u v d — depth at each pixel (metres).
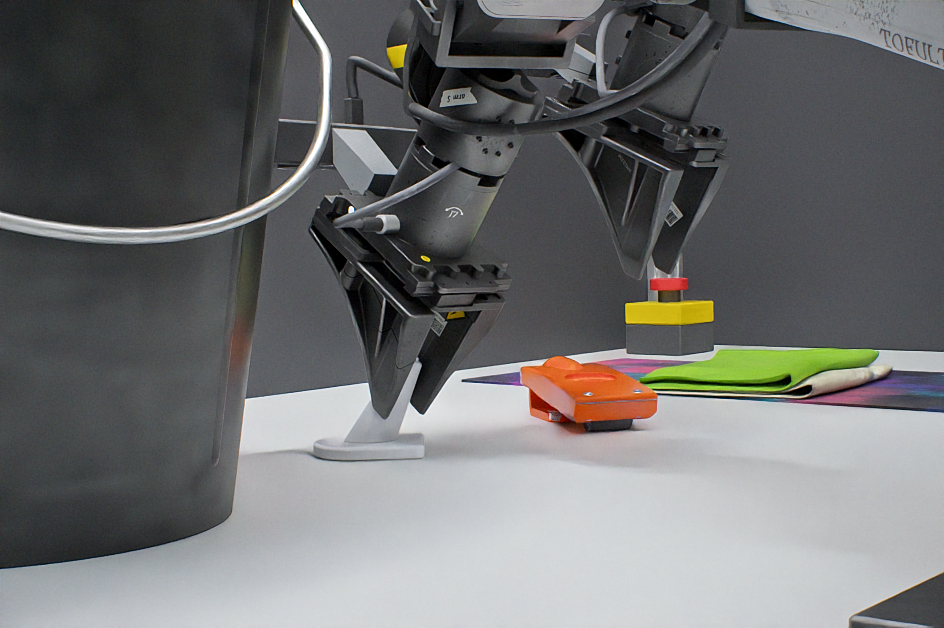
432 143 0.835
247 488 0.792
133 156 0.604
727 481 0.774
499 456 0.882
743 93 1.644
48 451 0.607
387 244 0.850
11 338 0.593
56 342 0.600
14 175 0.581
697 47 0.735
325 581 0.572
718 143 0.967
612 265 1.650
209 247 0.645
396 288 0.857
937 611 0.324
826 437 0.925
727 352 1.326
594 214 1.623
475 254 0.885
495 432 0.990
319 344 1.307
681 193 0.999
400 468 0.847
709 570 0.573
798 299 1.616
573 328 1.596
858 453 0.857
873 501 0.707
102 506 0.623
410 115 0.859
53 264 0.594
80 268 0.599
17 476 0.604
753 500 0.718
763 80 1.628
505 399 1.186
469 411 1.112
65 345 0.602
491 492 0.760
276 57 0.682
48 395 0.602
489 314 0.886
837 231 1.582
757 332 1.650
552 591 0.546
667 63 0.749
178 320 0.635
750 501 0.716
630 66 0.954
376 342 0.882
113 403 0.618
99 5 0.584
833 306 1.590
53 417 0.605
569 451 0.895
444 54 0.798
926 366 1.366
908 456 0.841
